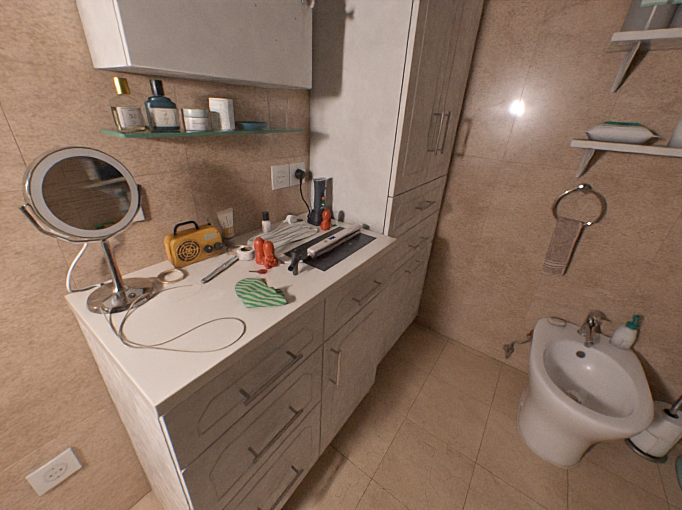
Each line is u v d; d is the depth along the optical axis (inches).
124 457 34.40
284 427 27.34
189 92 28.33
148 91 25.61
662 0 31.53
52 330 25.12
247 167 36.30
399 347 65.18
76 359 27.27
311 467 39.48
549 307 53.71
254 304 24.44
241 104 33.13
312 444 37.35
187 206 31.55
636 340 47.59
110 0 17.79
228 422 22.38
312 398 33.28
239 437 24.11
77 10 20.76
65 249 24.20
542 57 43.21
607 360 44.72
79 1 20.20
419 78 34.61
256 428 25.77
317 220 42.61
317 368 32.04
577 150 44.27
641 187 41.48
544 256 51.51
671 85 36.90
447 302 65.96
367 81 35.41
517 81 45.84
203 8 21.35
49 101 20.97
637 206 42.36
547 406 39.85
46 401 26.32
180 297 25.54
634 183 41.77
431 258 64.75
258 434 26.32
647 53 37.21
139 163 26.69
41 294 23.81
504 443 47.14
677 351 44.98
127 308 23.50
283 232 39.85
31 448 26.46
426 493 40.36
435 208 56.42
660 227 41.66
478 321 62.98
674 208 40.23
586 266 48.34
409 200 43.85
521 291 55.72
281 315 24.06
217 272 29.07
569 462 43.96
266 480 30.15
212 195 33.57
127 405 24.65
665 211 40.84
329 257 33.61
